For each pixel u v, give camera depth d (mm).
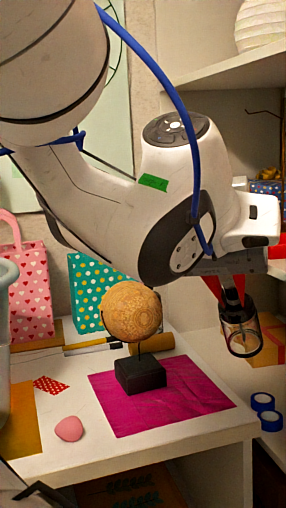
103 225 476
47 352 1089
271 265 797
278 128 1350
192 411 828
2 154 408
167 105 1245
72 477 715
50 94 289
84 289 1151
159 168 457
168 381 929
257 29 961
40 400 892
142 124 1268
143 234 448
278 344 1176
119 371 918
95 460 722
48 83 284
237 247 566
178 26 1212
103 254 488
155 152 459
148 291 875
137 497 1151
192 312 1390
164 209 454
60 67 282
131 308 841
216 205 510
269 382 1101
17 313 1120
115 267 495
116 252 470
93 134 1217
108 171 1247
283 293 1463
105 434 780
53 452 744
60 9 267
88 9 290
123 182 507
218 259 611
